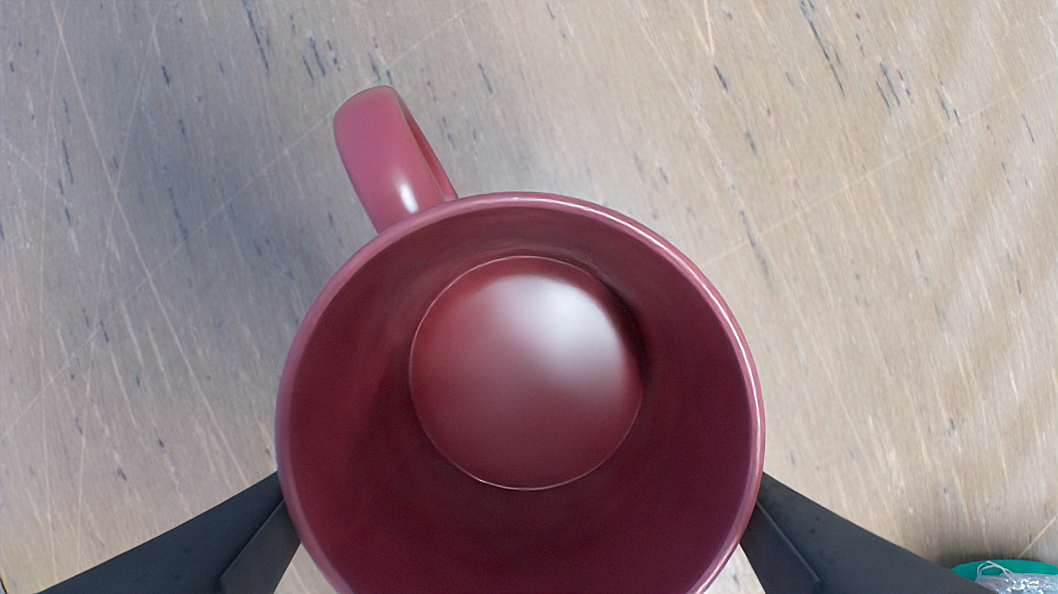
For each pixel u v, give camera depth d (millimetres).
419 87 191
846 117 187
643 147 189
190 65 193
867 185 187
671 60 189
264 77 192
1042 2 184
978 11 185
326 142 192
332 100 192
